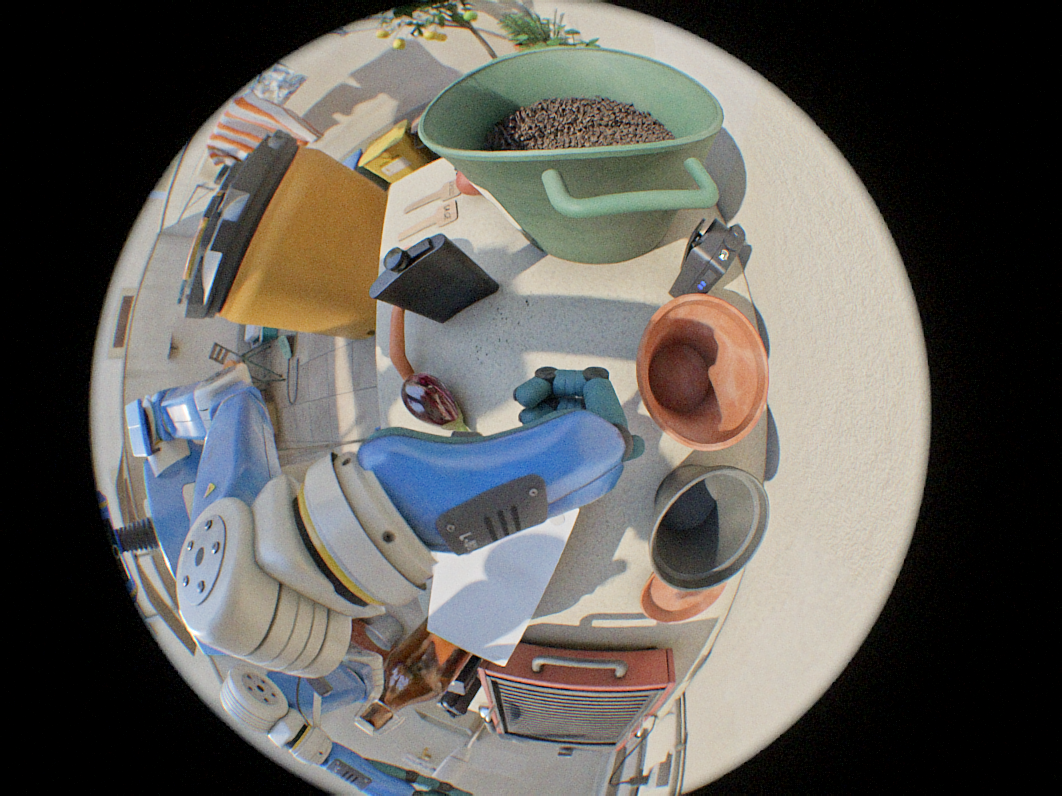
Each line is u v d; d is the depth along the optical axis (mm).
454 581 237
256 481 96
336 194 675
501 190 159
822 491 114
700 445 172
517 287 315
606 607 298
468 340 341
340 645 68
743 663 135
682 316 189
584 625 310
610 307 280
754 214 150
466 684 277
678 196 86
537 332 311
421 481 83
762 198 120
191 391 177
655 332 193
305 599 63
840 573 55
